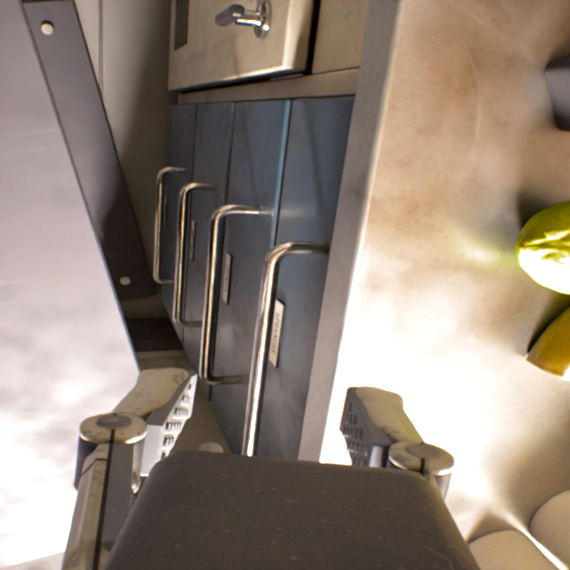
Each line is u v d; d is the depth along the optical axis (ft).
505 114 0.861
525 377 1.096
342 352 0.952
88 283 1.224
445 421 1.082
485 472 1.172
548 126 0.891
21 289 1.189
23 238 1.150
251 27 1.619
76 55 3.195
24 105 1.058
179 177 2.791
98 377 1.317
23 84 1.044
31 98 1.057
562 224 0.826
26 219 1.138
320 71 1.343
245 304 1.725
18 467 1.351
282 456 1.431
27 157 1.094
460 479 1.159
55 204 1.142
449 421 1.085
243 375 1.759
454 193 0.891
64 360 1.278
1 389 1.263
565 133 0.904
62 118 3.301
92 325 1.264
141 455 0.365
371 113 0.829
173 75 2.909
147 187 3.632
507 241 0.956
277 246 1.122
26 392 1.282
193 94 2.783
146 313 3.968
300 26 1.356
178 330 2.896
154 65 3.365
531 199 0.936
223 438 2.386
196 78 2.361
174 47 2.806
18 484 1.369
